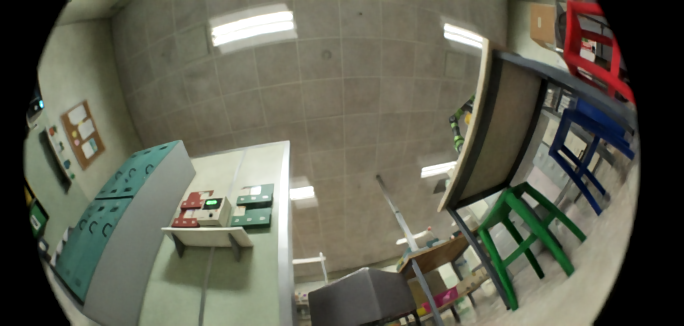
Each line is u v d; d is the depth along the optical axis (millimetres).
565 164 377
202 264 880
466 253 5826
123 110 1748
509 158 849
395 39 2262
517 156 863
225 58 2032
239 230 927
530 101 617
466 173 760
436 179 4151
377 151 3351
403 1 1914
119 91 1579
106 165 1369
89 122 976
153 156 1216
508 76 517
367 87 2652
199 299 677
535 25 569
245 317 650
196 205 1267
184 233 893
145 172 1000
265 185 1526
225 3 1581
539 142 1071
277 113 2652
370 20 2071
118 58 1324
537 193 463
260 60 2170
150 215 911
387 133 3169
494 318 387
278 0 1738
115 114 1557
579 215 445
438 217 5313
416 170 3824
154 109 2083
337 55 2319
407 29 2181
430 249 1481
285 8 1823
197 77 2061
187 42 1716
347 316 1012
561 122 379
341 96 2679
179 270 803
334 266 5876
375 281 1127
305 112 2730
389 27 2151
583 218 320
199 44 1795
